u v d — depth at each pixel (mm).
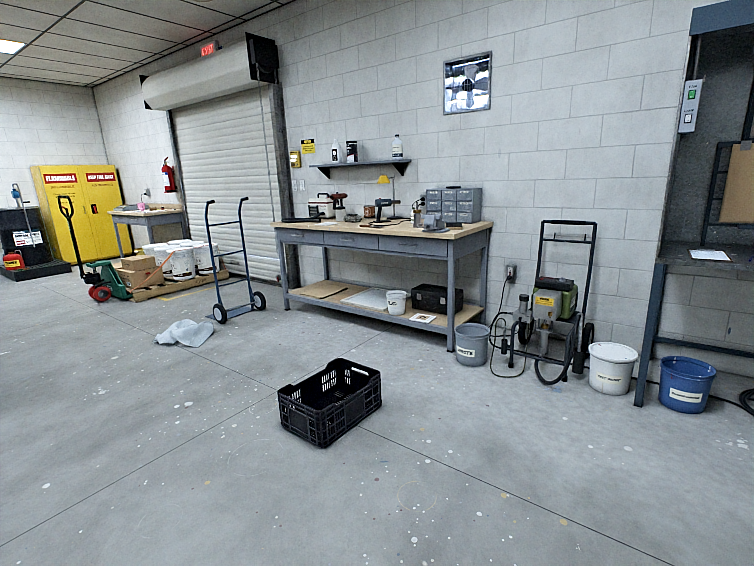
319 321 3742
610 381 2330
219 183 5329
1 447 2121
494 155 3103
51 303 4693
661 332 2712
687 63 1772
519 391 2434
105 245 7102
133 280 4644
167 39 4825
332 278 4520
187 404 2451
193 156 5558
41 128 6556
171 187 5987
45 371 2972
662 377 2222
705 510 1557
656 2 2331
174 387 2660
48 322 4041
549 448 1934
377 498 1682
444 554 1425
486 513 1586
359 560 1416
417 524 1550
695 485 1678
